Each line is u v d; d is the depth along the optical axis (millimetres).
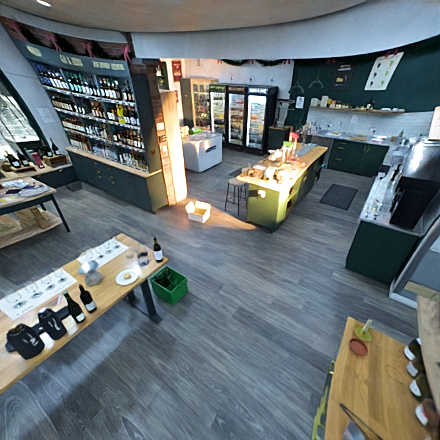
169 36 3178
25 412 2339
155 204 4791
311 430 2129
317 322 2895
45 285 2226
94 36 4007
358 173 6531
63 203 5270
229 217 4801
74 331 1854
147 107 3956
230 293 3239
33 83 5638
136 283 2231
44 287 2208
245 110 7439
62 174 5866
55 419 2263
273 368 2470
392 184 3886
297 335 2759
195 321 2902
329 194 5600
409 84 5694
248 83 7683
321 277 3485
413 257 2879
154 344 2675
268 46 2553
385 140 6097
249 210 4397
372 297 3203
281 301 3138
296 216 4833
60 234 4345
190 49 3085
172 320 2914
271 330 2808
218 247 4025
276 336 2748
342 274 3536
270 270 3590
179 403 2239
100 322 2901
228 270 3586
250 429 2109
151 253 2571
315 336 2751
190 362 2517
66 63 4292
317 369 2469
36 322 1937
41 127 5888
